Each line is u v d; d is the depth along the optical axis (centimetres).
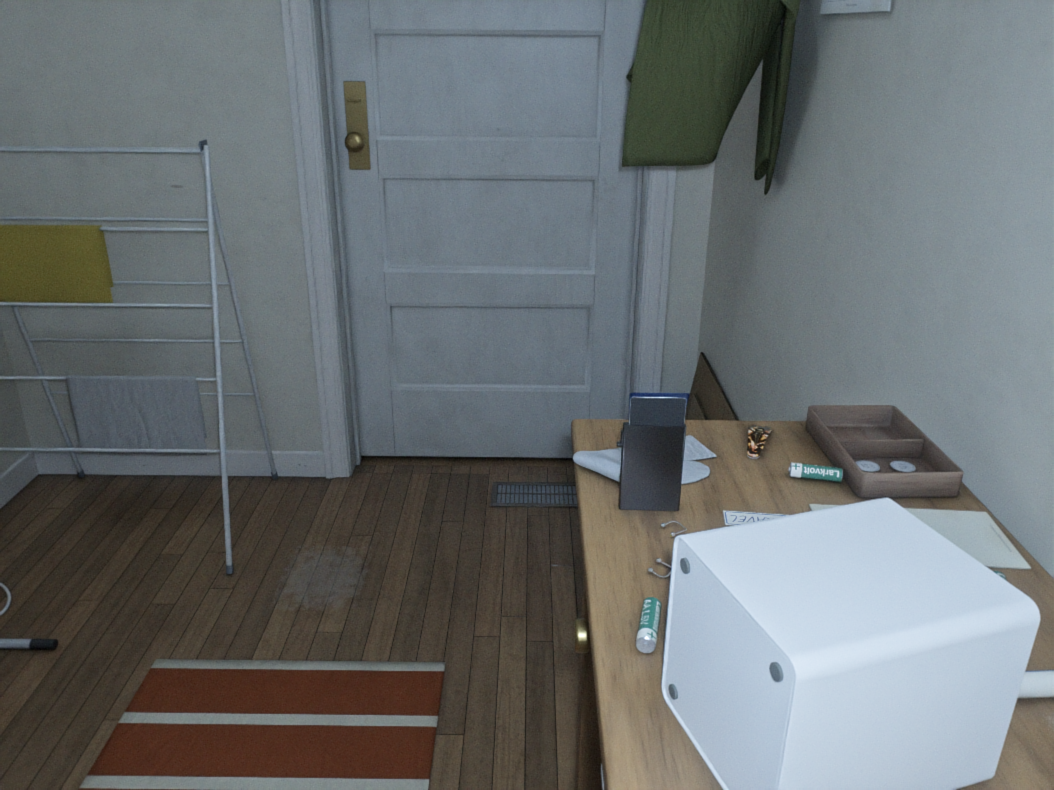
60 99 210.8
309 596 198.0
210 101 210.7
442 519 229.4
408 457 262.1
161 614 191.6
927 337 99.4
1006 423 82.8
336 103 220.4
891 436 94.3
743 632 46.6
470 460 260.6
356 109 220.7
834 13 128.7
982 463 87.1
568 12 211.6
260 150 215.1
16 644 179.6
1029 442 79.0
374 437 257.7
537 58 216.8
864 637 43.7
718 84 145.9
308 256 223.9
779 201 159.1
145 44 205.7
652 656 61.5
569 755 155.3
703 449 91.2
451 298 240.6
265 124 212.7
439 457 262.3
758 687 45.7
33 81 209.2
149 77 208.6
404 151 225.0
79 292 196.5
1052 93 76.0
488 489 244.3
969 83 90.4
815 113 139.4
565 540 220.3
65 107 211.5
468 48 216.0
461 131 223.9
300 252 225.3
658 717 56.0
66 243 192.2
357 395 252.4
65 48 206.2
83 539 219.2
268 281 228.4
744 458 89.9
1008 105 83.0
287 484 246.2
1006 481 82.7
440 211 232.1
